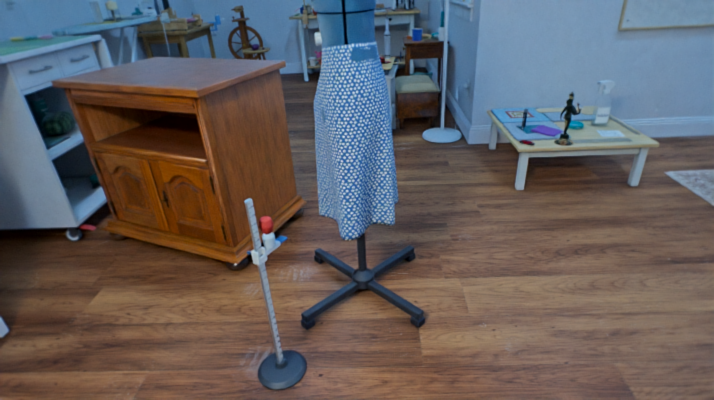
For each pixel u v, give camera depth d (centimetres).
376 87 122.2
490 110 291.7
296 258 194.7
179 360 145.1
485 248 194.5
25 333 160.1
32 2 283.1
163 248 207.5
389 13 480.6
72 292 180.6
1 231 230.0
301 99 448.6
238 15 542.5
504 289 169.1
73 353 150.2
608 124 255.3
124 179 196.1
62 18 310.0
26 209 205.3
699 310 153.9
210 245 188.8
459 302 163.8
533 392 127.7
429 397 127.9
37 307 173.1
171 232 200.2
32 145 189.1
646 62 282.5
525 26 273.3
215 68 185.4
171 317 164.1
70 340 155.8
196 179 175.4
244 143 182.6
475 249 194.2
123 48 384.3
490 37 277.0
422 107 335.6
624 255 184.8
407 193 246.5
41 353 150.9
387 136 129.1
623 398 124.4
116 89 165.5
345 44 126.6
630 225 205.5
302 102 437.6
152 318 164.1
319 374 137.3
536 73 287.3
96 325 162.2
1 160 193.0
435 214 223.8
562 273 176.1
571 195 234.9
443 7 394.0
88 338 156.3
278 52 563.3
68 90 181.8
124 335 156.8
